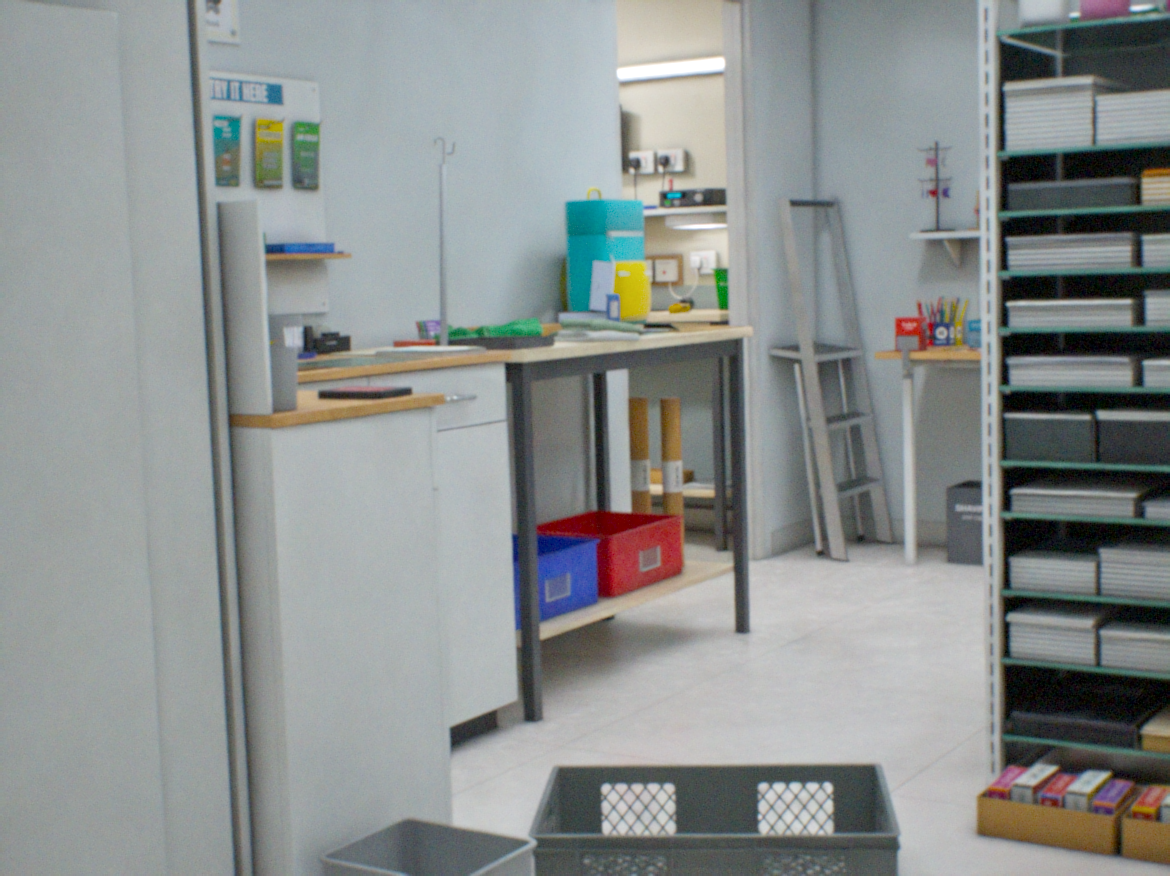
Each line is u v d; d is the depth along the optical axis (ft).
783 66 20.932
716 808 10.475
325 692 8.287
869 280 21.501
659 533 15.945
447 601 12.676
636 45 22.944
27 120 6.900
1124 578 10.897
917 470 21.416
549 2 16.671
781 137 20.939
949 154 20.779
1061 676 12.478
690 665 15.470
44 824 7.068
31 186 6.925
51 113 6.999
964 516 20.006
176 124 7.670
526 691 13.717
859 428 21.778
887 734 13.035
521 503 13.555
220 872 8.029
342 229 14.223
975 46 20.472
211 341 7.912
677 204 22.035
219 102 12.943
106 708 7.329
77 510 7.168
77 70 7.104
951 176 20.794
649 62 22.864
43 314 6.993
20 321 6.898
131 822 7.464
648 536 15.771
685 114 22.654
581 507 17.398
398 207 14.826
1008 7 20.212
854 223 21.531
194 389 7.806
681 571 16.326
